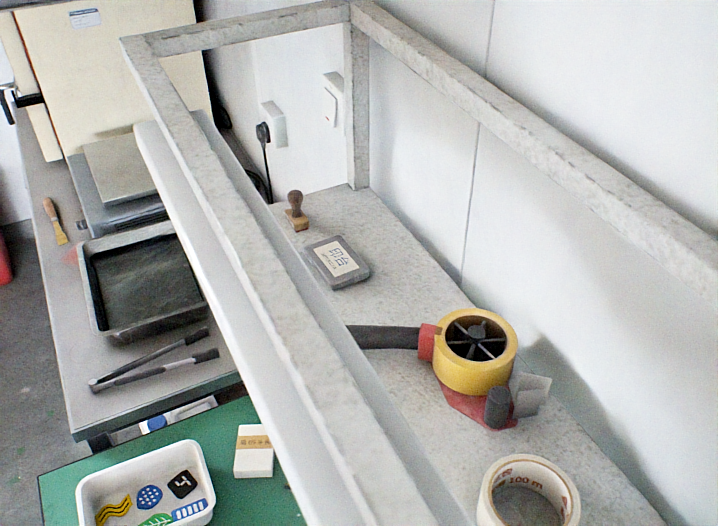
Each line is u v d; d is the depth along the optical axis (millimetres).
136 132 697
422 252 991
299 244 1008
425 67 775
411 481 357
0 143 2663
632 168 598
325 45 1179
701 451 627
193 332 1405
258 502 1194
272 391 435
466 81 719
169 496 1203
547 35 647
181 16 1828
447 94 749
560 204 708
